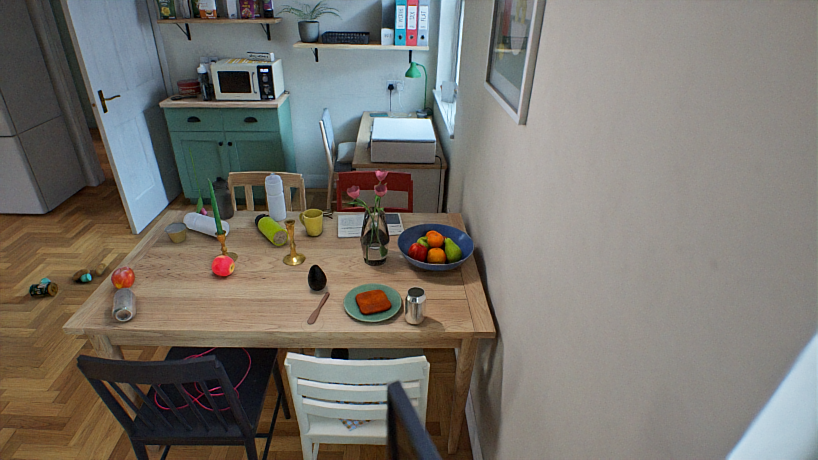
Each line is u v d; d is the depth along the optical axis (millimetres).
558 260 944
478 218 1790
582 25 825
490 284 1570
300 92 3562
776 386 394
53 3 4650
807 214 367
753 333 424
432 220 1985
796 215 378
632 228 654
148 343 1423
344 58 3435
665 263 572
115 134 2897
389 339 1438
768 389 403
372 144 2535
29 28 3144
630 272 658
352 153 3213
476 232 1828
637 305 637
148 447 1715
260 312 1413
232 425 1368
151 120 3333
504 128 1396
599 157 761
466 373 1513
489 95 1606
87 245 3058
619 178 693
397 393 522
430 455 453
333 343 1441
